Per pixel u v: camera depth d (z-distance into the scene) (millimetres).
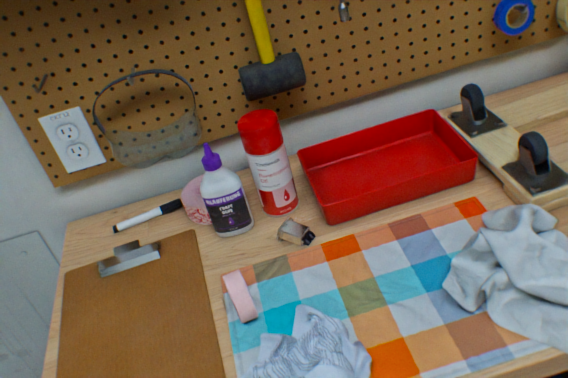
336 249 856
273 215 945
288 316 776
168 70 917
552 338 654
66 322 856
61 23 842
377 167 986
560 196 810
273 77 880
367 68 989
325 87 993
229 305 815
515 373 653
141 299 859
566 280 689
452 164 948
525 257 695
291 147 1076
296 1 895
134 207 1056
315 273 827
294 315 775
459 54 1010
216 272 874
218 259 896
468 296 716
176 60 911
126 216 1039
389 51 978
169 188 1073
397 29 958
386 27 952
